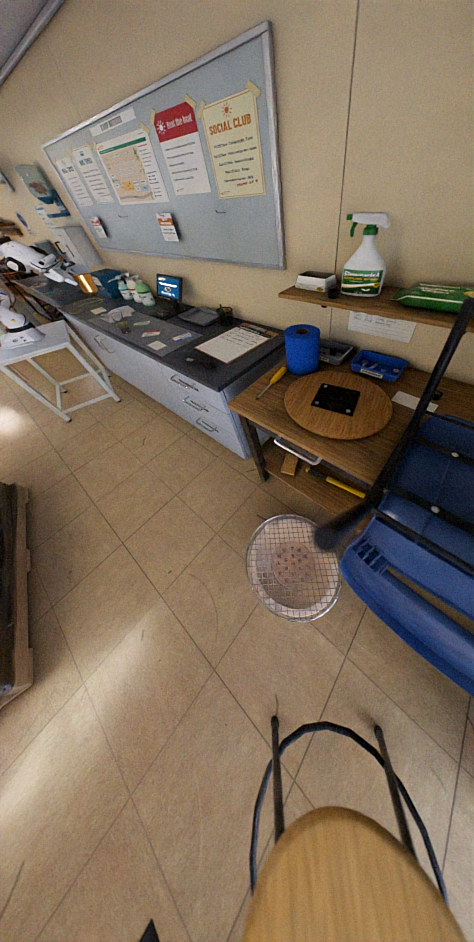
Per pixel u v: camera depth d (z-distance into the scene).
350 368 0.980
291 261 0.968
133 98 0.903
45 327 1.832
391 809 0.648
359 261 0.693
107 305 1.796
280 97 0.663
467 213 0.593
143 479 1.474
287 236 0.910
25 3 0.859
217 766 0.719
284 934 0.349
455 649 0.529
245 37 0.614
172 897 0.590
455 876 0.580
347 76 0.567
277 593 0.938
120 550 1.186
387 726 0.745
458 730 0.729
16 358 1.507
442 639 0.542
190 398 1.276
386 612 0.640
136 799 0.691
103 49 0.871
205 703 0.809
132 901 0.591
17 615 0.976
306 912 0.358
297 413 0.788
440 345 0.833
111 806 0.686
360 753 0.714
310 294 0.810
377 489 0.563
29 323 1.617
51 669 0.901
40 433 1.856
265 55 0.614
